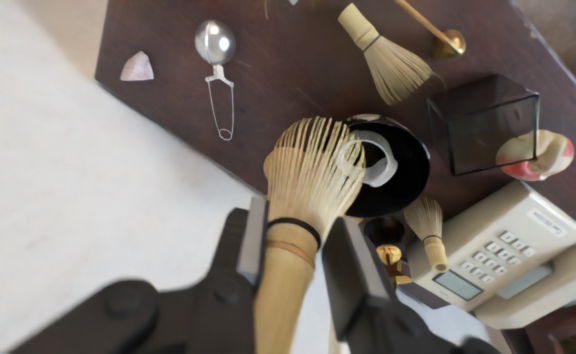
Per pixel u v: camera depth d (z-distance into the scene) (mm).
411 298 596
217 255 68
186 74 371
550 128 320
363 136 326
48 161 309
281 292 80
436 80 313
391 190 363
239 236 78
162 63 368
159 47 355
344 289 78
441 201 414
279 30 314
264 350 68
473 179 380
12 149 294
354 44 308
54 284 247
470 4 266
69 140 340
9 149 292
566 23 811
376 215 356
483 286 408
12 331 214
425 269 409
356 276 72
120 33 354
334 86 341
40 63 383
